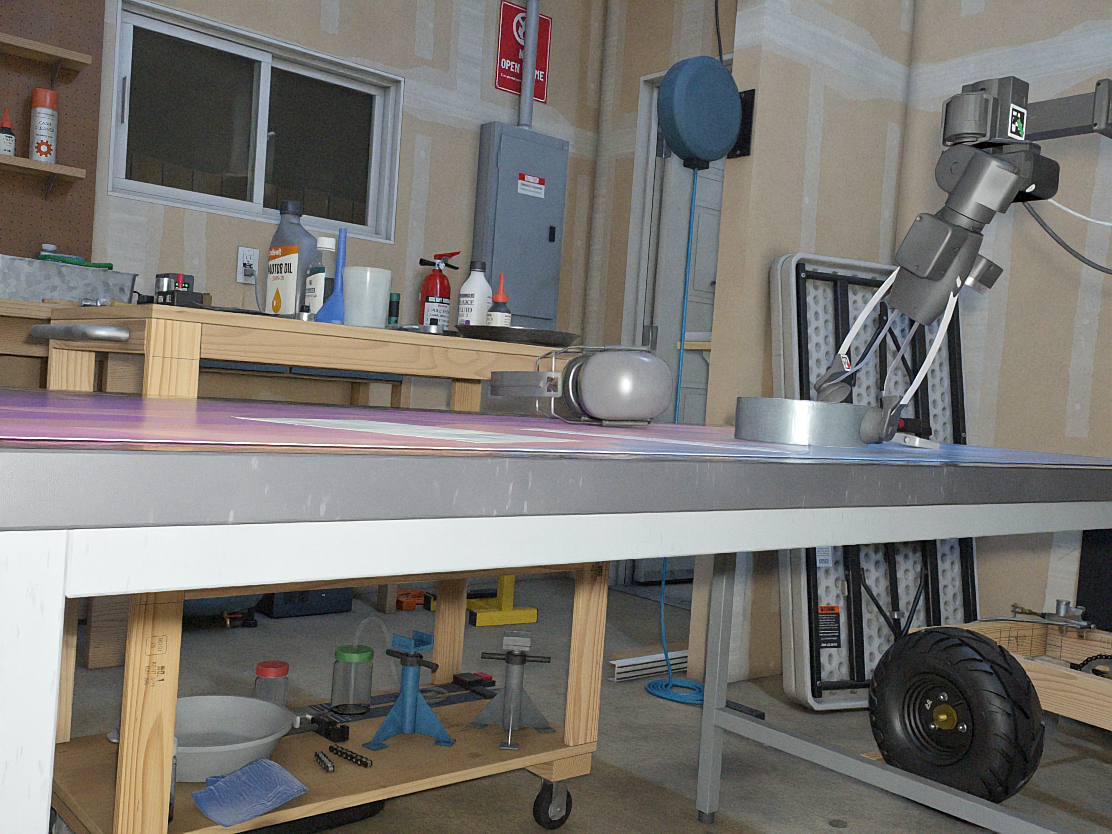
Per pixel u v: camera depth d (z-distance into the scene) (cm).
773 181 295.3
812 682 272.9
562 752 184.0
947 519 88.8
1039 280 301.2
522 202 407.9
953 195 100.3
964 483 88.2
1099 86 98.3
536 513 58.4
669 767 225.0
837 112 312.1
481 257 402.0
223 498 46.6
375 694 207.8
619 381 121.6
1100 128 98.2
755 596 302.1
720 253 296.6
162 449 45.3
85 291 274.2
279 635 314.2
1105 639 256.1
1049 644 267.6
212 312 138.7
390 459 52.0
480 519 57.1
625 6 435.3
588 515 62.2
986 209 99.0
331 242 177.2
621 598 409.7
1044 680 217.0
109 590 44.7
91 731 222.8
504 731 190.9
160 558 46.0
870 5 319.1
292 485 48.7
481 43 403.8
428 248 394.2
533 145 409.6
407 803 195.9
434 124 392.5
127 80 323.4
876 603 283.3
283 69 362.3
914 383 104.9
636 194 427.2
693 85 272.8
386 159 384.9
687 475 66.1
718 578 196.0
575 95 435.7
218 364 309.5
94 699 243.8
